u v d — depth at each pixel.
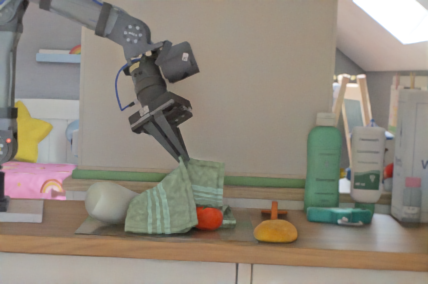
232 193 2.353
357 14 4.176
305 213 2.262
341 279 1.832
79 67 5.782
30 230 1.876
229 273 1.841
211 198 1.960
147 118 1.947
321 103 2.355
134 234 1.858
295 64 2.349
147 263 1.847
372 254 1.792
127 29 1.973
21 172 5.033
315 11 2.335
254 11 2.342
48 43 5.778
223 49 2.354
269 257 1.802
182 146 1.971
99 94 2.379
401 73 4.641
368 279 1.829
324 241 1.879
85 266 1.853
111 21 1.981
